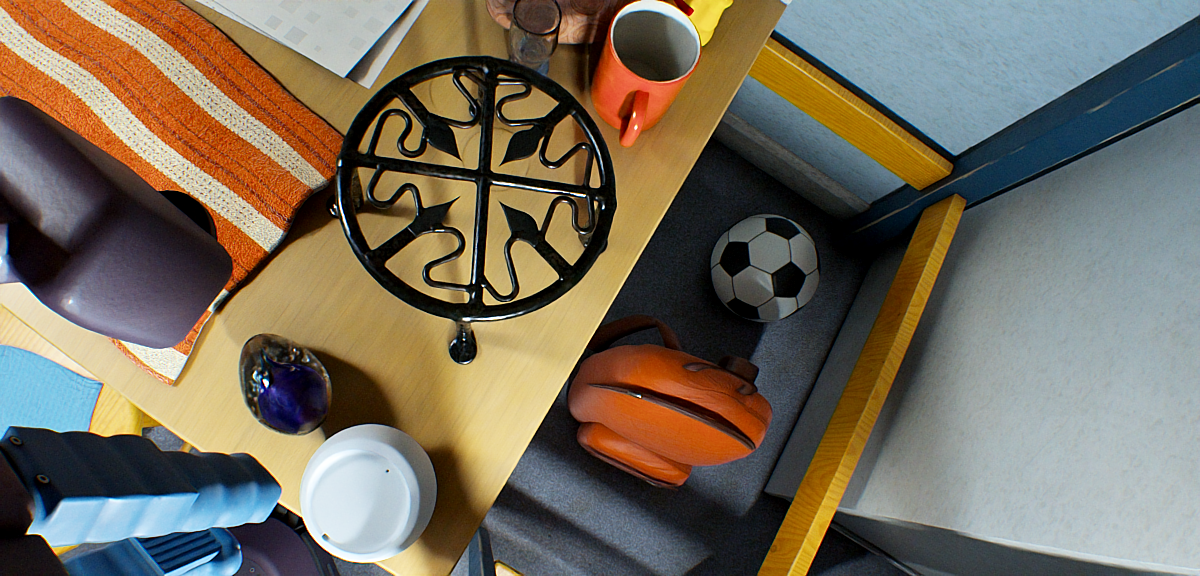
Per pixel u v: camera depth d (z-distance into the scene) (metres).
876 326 1.109
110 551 0.270
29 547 0.174
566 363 0.572
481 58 0.499
